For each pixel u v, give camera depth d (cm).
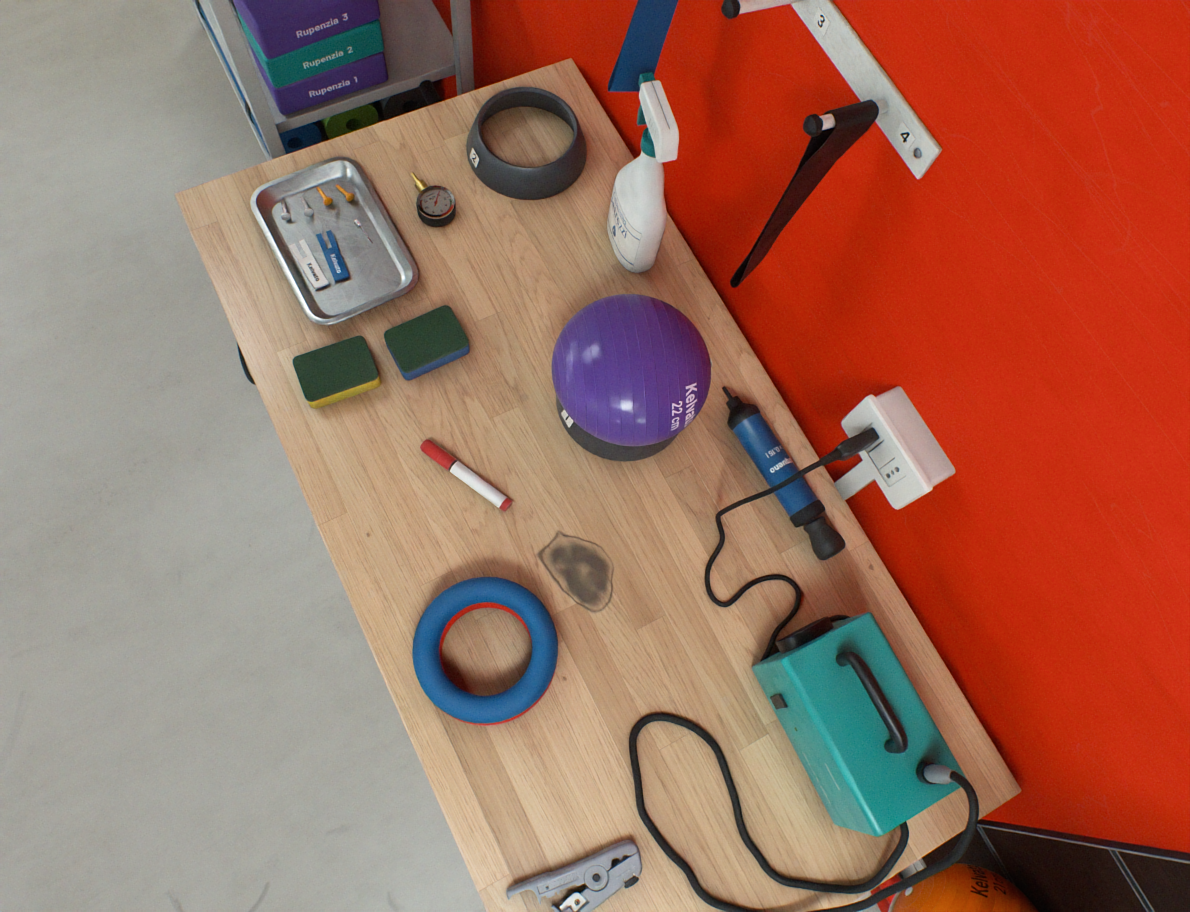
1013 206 67.3
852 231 87.6
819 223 92.2
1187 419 61.1
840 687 89.7
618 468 109.1
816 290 98.4
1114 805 88.1
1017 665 93.4
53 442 194.2
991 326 75.2
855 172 83.1
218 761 176.1
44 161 217.4
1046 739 94.3
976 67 64.8
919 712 89.7
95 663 179.9
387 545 103.1
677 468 109.9
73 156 218.7
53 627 181.4
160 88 227.9
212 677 181.3
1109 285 62.3
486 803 94.9
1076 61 57.2
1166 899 88.8
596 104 127.5
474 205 119.7
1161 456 64.5
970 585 95.2
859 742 88.1
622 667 101.1
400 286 114.2
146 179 218.5
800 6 79.1
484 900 91.7
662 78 110.0
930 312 81.9
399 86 173.6
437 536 104.1
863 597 106.7
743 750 99.4
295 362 106.2
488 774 95.9
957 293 77.3
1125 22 53.1
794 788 98.5
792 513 106.4
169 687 179.8
